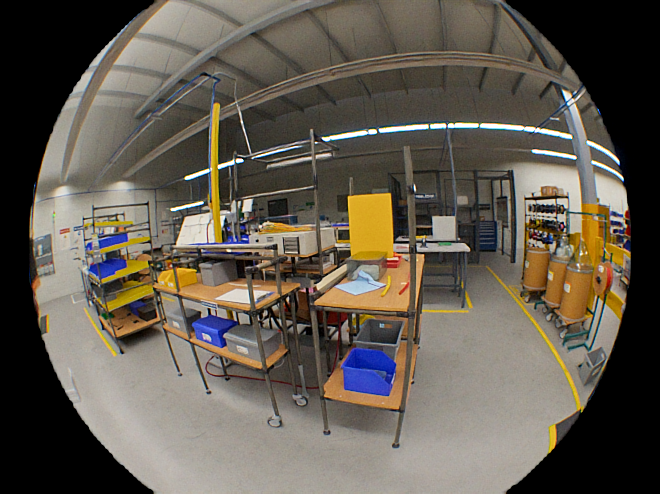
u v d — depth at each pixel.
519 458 0.560
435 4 2.679
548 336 1.731
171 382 1.658
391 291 1.183
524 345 1.769
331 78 2.791
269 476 0.869
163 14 1.870
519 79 4.646
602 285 0.959
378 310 1.008
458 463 0.795
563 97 1.619
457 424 1.133
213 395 1.595
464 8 2.449
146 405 1.244
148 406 1.241
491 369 1.606
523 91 5.446
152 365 1.857
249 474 0.861
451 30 3.561
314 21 3.622
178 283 1.490
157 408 1.259
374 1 2.863
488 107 6.458
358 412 1.450
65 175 2.979
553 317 2.055
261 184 10.566
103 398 1.041
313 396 1.665
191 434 1.098
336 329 2.069
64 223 3.568
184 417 1.256
